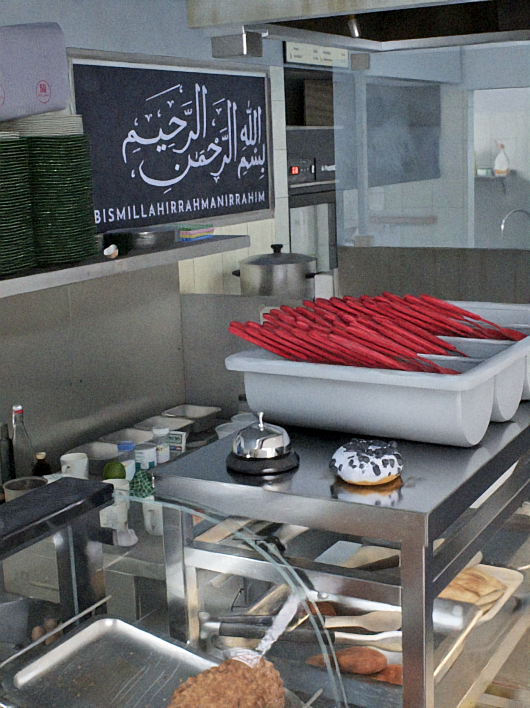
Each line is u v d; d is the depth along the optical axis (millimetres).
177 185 3765
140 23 3501
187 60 3757
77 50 3236
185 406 3761
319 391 1267
